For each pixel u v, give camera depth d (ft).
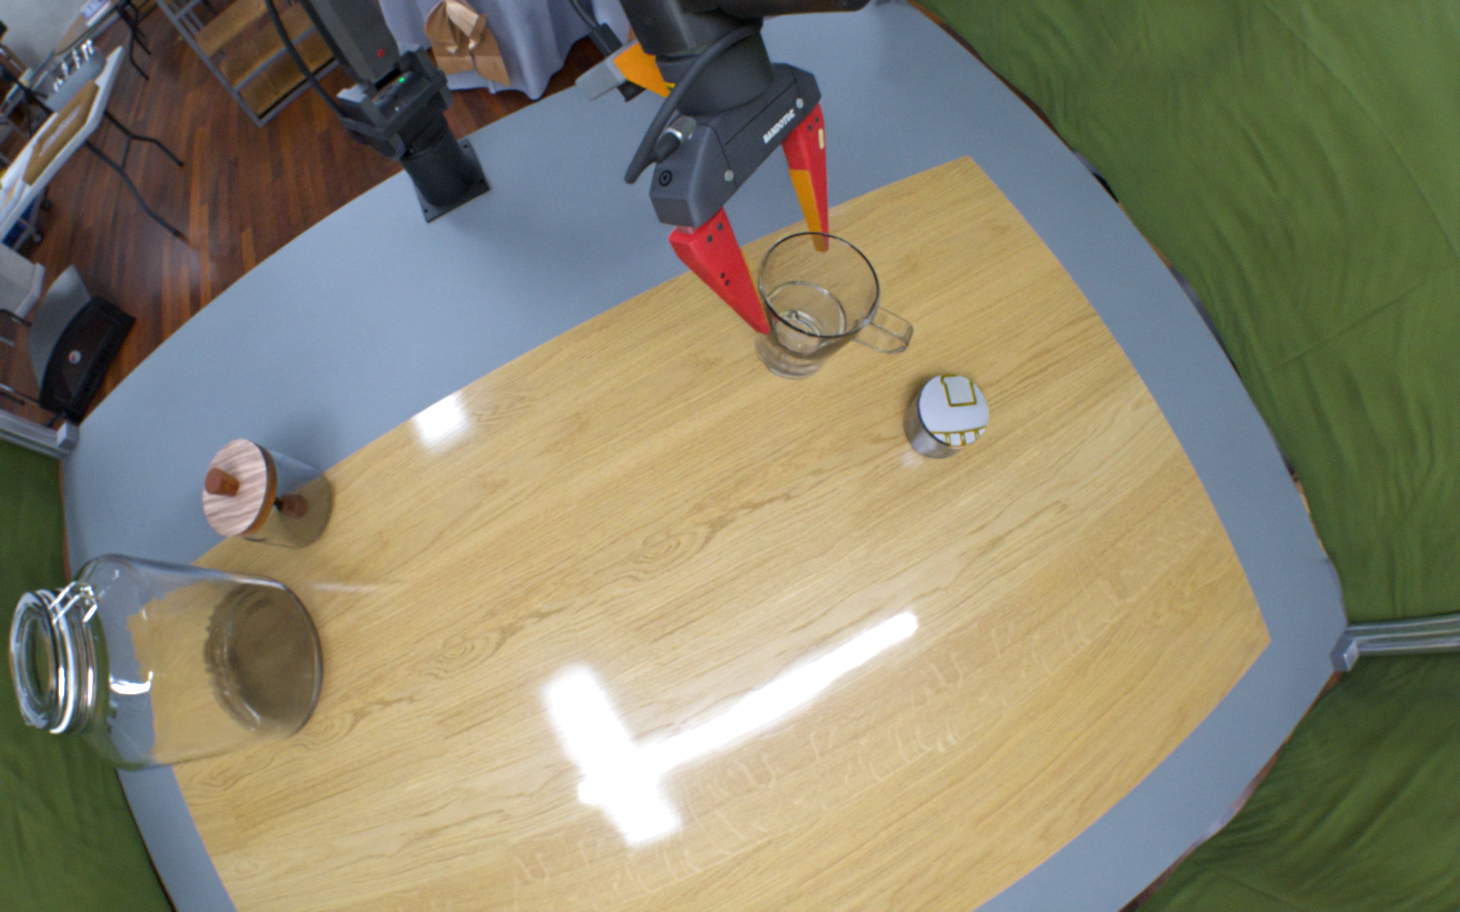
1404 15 0.417
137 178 6.145
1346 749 0.972
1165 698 1.349
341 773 1.352
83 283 4.671
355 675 1.434
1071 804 1.287
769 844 1.306
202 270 5.398
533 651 1.454
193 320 1.792
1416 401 0.906
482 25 4.523
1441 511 0.862
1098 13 1.396
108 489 1.610
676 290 1.718
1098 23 1.422
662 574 1.502
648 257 1.759
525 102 5.745
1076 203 1.808
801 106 0.924
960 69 1.999
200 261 5.443
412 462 1.598
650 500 1.554
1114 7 1.313
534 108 1.967
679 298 1.710
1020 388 1.614
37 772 0.904
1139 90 1.456
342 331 1.733
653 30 0.685
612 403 1.628
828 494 1.547
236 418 1.665
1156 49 1.283
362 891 1.247
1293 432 1.460
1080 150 1.866
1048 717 1.363
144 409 1.697
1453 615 0.811
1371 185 0.817
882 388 1.622
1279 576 1.423
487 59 5.051
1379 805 0.693
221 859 1.237
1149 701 1.351
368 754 1.371
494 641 1.461
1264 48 0.904
